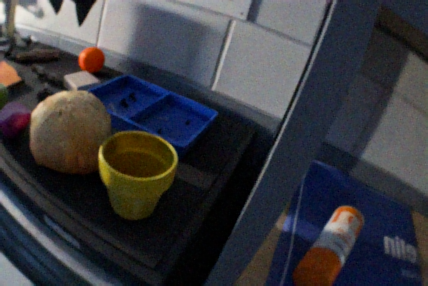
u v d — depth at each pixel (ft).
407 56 1.678
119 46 2.590
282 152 0.815
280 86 2.218
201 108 2.180
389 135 2.018
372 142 2.107
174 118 2.106
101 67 2.393
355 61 0.627
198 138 1.927
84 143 1.249
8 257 1.984
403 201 2.184
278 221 1.618
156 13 2.307
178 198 1.470
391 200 2.131
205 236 2.365
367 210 1.922
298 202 1.793
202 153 1.862
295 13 1.914
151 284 1.041
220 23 2.161
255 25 2.070
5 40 2.445
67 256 1.141
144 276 1.057
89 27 2.615
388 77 1.831
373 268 1.422
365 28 0.577
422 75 1.674
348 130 2.152
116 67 2.710
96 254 1.097
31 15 2.848
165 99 2.205
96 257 1.112
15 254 1.694
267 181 0.876
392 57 1.747
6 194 1.260
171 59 2.459
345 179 2.143
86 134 1.242
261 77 2.243
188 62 2.415
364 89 1.959
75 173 1.356
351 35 0.602
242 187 2.786
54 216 1.141
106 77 2.412
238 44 2.189
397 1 0.501
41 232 1.184
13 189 1.227
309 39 1.965
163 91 2.236
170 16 2.278
